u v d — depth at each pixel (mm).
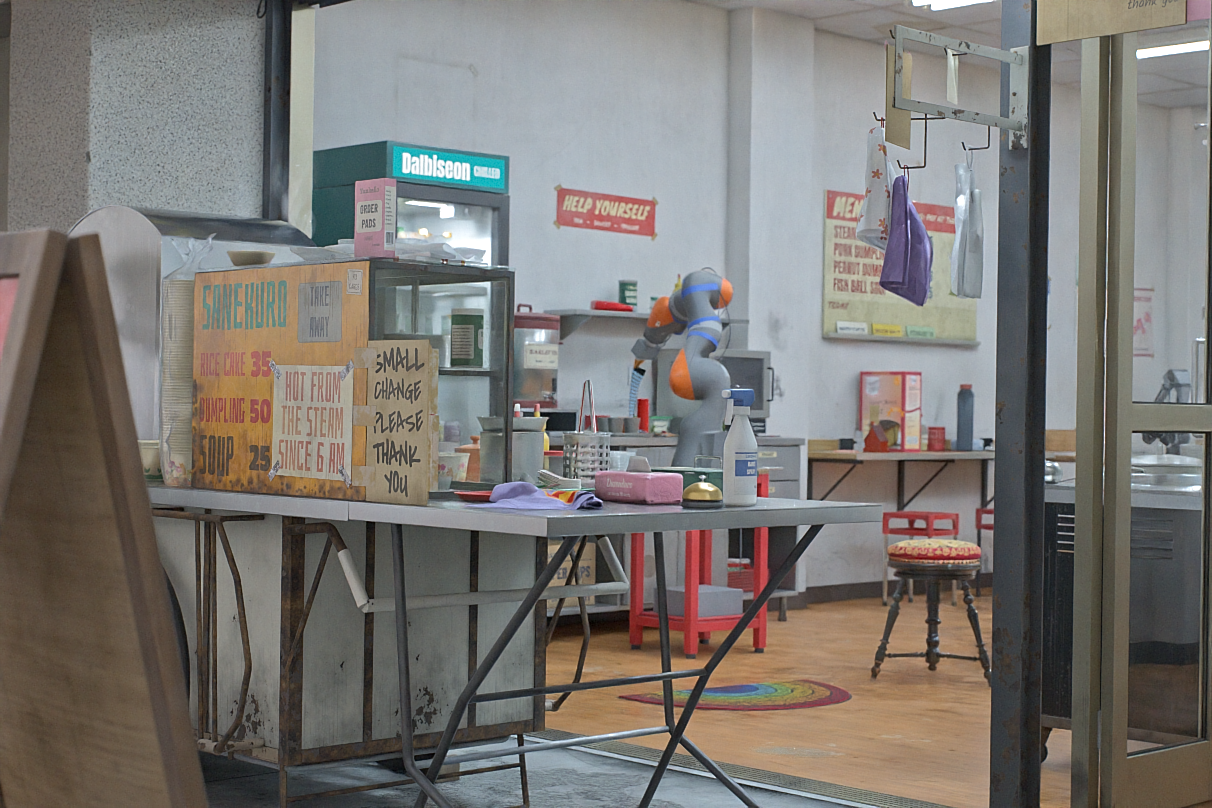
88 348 1887
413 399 3758
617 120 8906
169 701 1927
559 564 3590
